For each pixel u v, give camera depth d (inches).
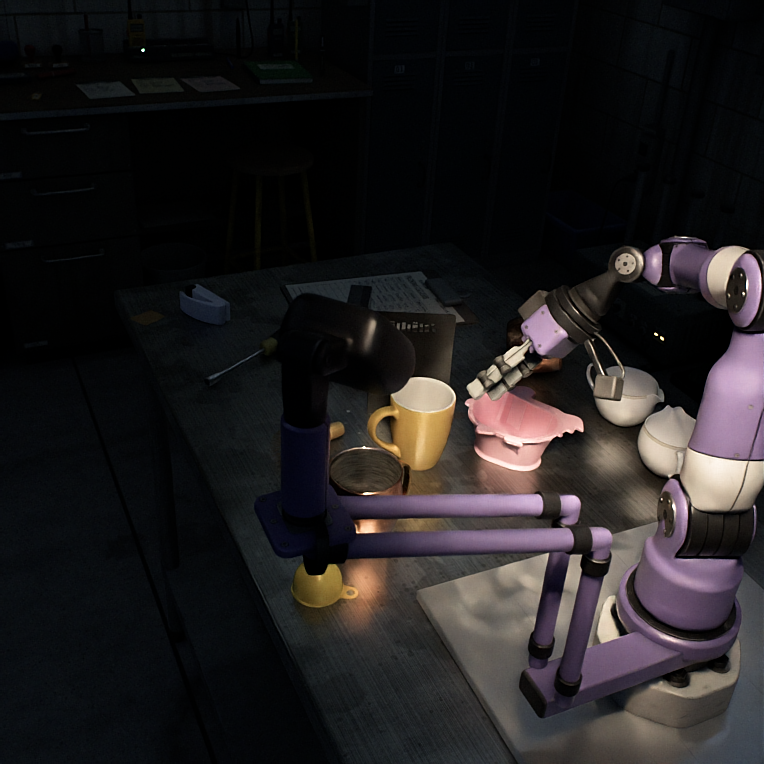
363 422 52.57
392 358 23.25
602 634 36.43
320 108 134.78
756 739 34.68
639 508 47.25
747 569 43.72
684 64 138.38
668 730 34.80
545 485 48.46
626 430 53.45
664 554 33.34
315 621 39.28
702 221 140.93
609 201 148.73
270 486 47.04
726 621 34.45
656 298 128.01
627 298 132.22
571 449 51.46
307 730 64.23
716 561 32.69
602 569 27.81
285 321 23.54
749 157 130.41
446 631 38.45
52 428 108.99
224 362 57.44
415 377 49.06
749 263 27.79
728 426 29.62
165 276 124.12
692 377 124.66
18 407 112.36
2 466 102.22
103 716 74.87
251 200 143.37
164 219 135.68
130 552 91.58
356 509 26.14
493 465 49.72
